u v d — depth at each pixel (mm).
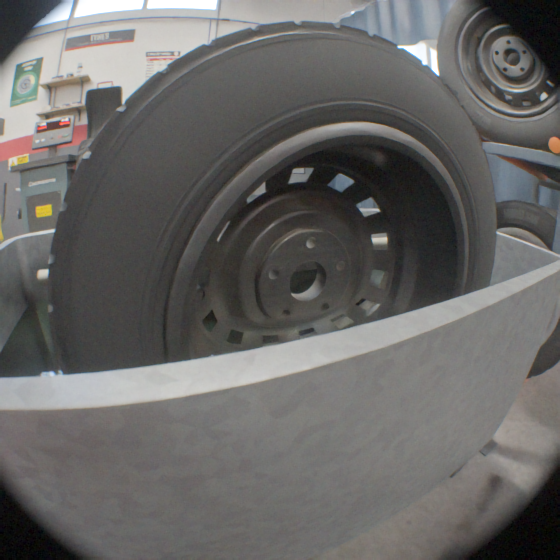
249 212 401
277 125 218
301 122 227
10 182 2474
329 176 406
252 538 219
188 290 241
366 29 2229
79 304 198
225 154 211
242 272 403
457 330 212
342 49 209
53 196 2101
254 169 228
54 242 187
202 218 227
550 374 908
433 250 422
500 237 537
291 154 235
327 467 205
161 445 136
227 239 401
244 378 130
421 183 345
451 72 710
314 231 417
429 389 226
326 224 430
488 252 393
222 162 212
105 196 184
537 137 510
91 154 179
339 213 443
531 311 313
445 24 640
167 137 186
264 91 201
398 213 428
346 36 209
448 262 403
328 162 358
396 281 490
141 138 181
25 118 2296
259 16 2938
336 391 172
